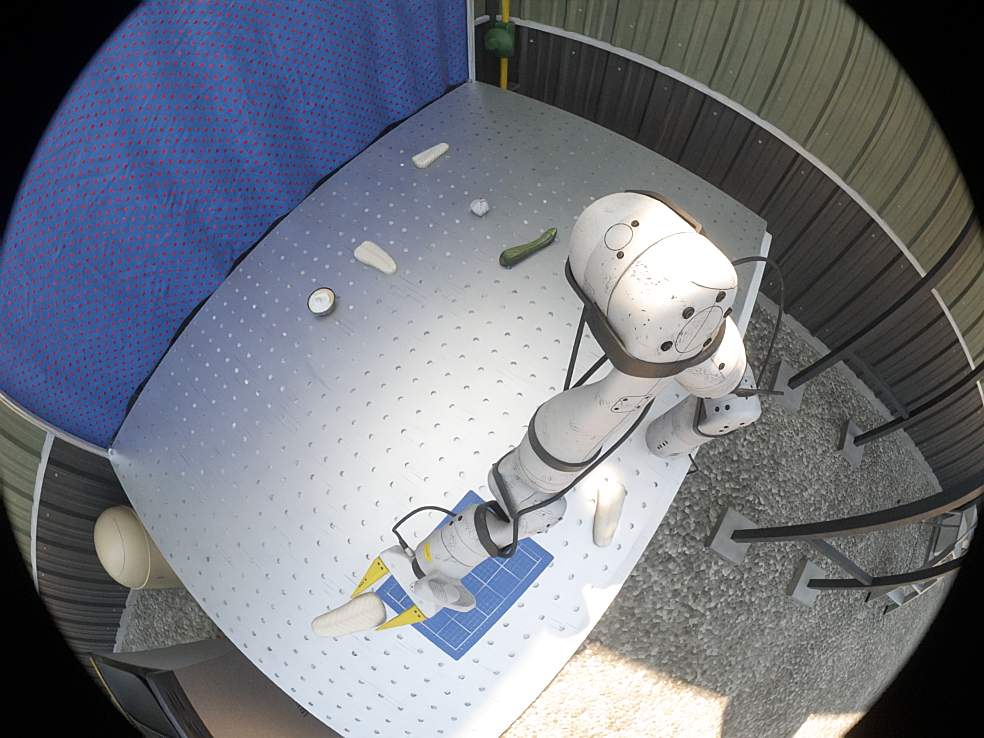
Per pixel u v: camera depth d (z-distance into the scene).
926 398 1.260
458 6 1.002
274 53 0.657
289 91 0.790
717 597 1.364
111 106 0.346
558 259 0.996
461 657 0.656
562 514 0.449
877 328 1.024
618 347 0.242
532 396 0.863
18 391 0.363
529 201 1.071
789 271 1.622
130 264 0.667
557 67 1.530
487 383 0.873
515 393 0.865
